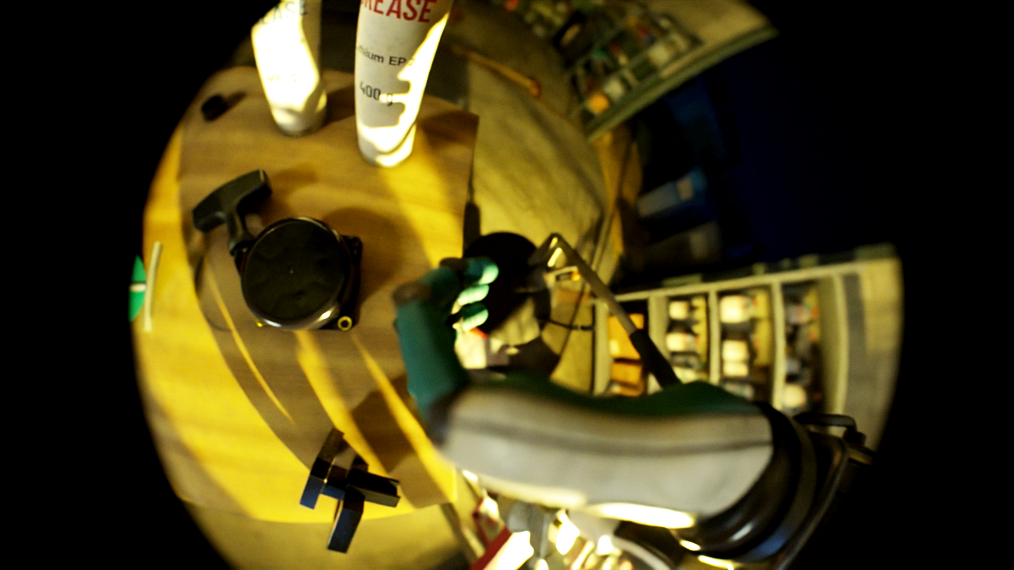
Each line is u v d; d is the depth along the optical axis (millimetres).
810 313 556
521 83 1602
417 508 147
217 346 75
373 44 54
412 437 157
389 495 107
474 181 1223
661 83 1185
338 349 134
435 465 164
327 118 122
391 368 156
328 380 127
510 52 1588
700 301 1263
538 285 421
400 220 168
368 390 143
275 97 63
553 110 1829
